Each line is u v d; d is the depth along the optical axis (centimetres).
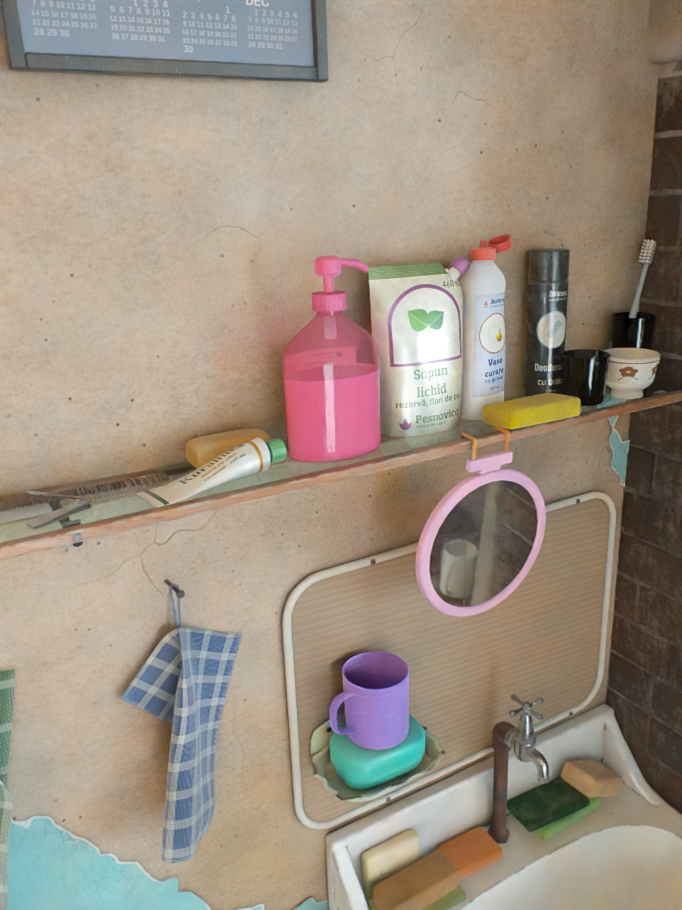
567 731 126.3
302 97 79.4
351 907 104.1
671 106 102.1
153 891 95.7
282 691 97.9
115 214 73.3
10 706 80.1
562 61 94.4
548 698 124.4
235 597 90.9
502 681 117.6
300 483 75.8
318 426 78.9
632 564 122.8
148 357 78.4
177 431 82.0
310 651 97.6
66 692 83.2
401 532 101.0
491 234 95.8
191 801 84.9
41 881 87.5
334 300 77.4
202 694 90.9
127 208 73.7
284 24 74.3
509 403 91.6
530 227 98.5
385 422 88.6
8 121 66.9
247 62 73.5
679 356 108.5
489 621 112.7
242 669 94.0
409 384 86.8
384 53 82.6
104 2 66.2
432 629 107.4
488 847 115.0
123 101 71.0
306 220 83.0
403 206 88.5
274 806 102.1
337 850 106.3
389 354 85.7
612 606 127.7
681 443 110.5
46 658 81.1
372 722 94.4
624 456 119.2
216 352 81.8
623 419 117.1
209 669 91.2
